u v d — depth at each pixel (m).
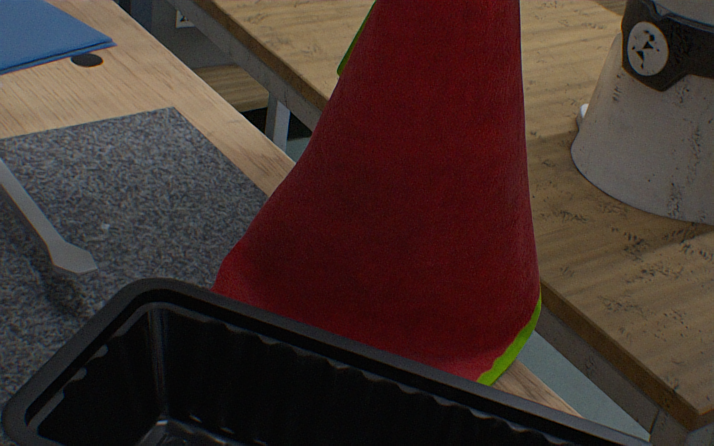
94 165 0.603
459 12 0.433
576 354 0.727
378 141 0.456
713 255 0.795
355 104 0.454
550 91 0.980
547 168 0.865
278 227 0.490
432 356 0.507
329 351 0.432
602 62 1.048
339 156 0.464
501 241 0.491
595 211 0.822
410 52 0.439
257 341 0.439
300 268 0.495
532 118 0.931
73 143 0.619
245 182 0.611
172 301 0.446
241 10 1.027
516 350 0.522
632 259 0.775
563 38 1.082
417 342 0.513
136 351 0.436
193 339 0.444
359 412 0.431
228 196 0.597
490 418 0.419
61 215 0.561
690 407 0.655
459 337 0.520
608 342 0.699
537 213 0.807
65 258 0.502
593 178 0.853
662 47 0.790
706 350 0.701
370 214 0.472
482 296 0.507
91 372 0.414
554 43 1.069
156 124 0.649
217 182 0.607
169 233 0.561
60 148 0.612
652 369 0.677
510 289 0.510
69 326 0.493
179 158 0.622
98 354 0.416
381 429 0.432
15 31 0.720
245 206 0.592
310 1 1.067
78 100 0.664
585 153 0.865
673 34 0.783
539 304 0.531
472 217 0.478
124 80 0.693
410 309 0.510
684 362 0.688
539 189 0.836
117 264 0.534
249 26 1.001
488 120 0.458
